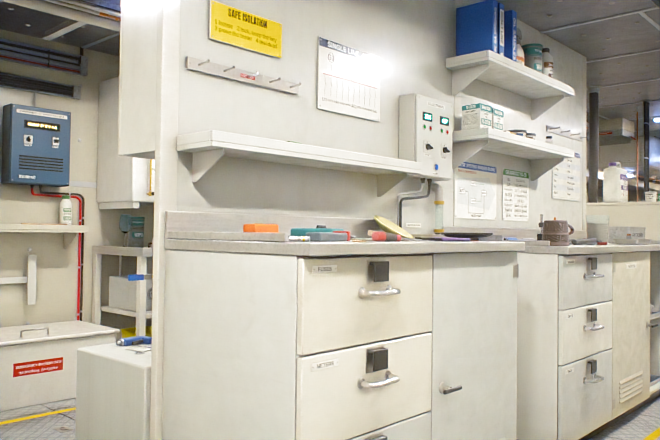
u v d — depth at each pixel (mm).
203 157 1847
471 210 3068
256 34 2067
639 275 3200
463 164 3016
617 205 4236
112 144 4034
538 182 3631
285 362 1464
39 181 3766
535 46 3280
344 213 2394
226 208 1985
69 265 4032
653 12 3323
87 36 3859
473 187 3083
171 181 1835
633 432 2984
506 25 2992
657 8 3242
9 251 3764
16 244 3794
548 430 2523
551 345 2524
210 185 1940
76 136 4072
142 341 2244
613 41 3829
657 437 2910
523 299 2609
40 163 3768
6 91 3758
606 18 3402
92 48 4113
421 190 2687
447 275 1878
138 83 1956
